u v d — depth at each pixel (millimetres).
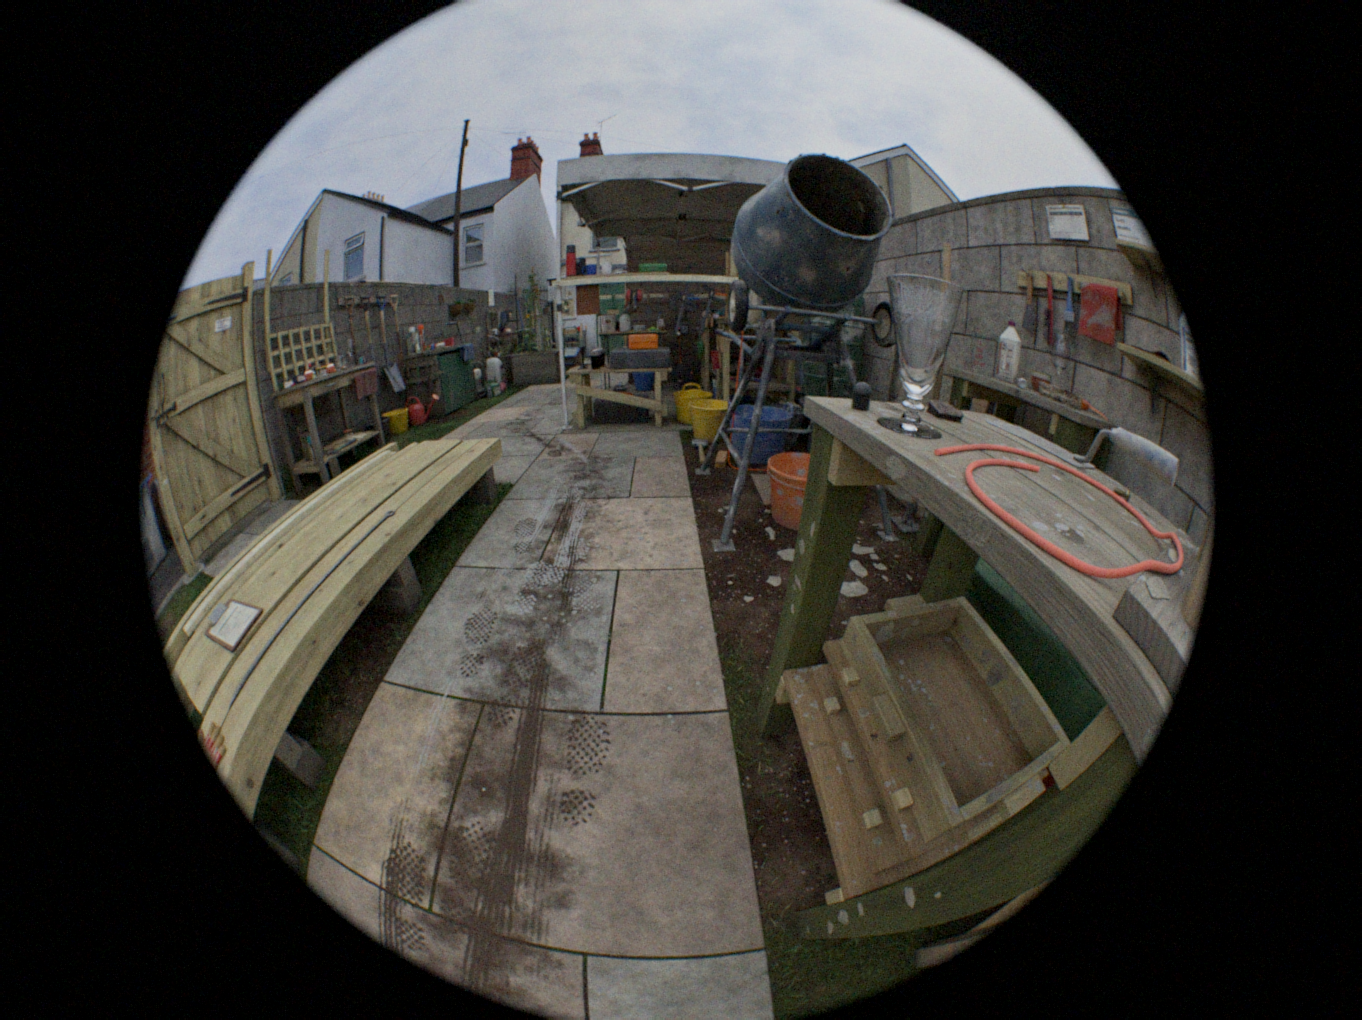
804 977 184
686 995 174
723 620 1063
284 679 412
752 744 694
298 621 542
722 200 3446
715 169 2100
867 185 928
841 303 1253
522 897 345
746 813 543
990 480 224
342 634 651
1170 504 347
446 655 872
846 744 428
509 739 674
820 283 1148
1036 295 844
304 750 394
